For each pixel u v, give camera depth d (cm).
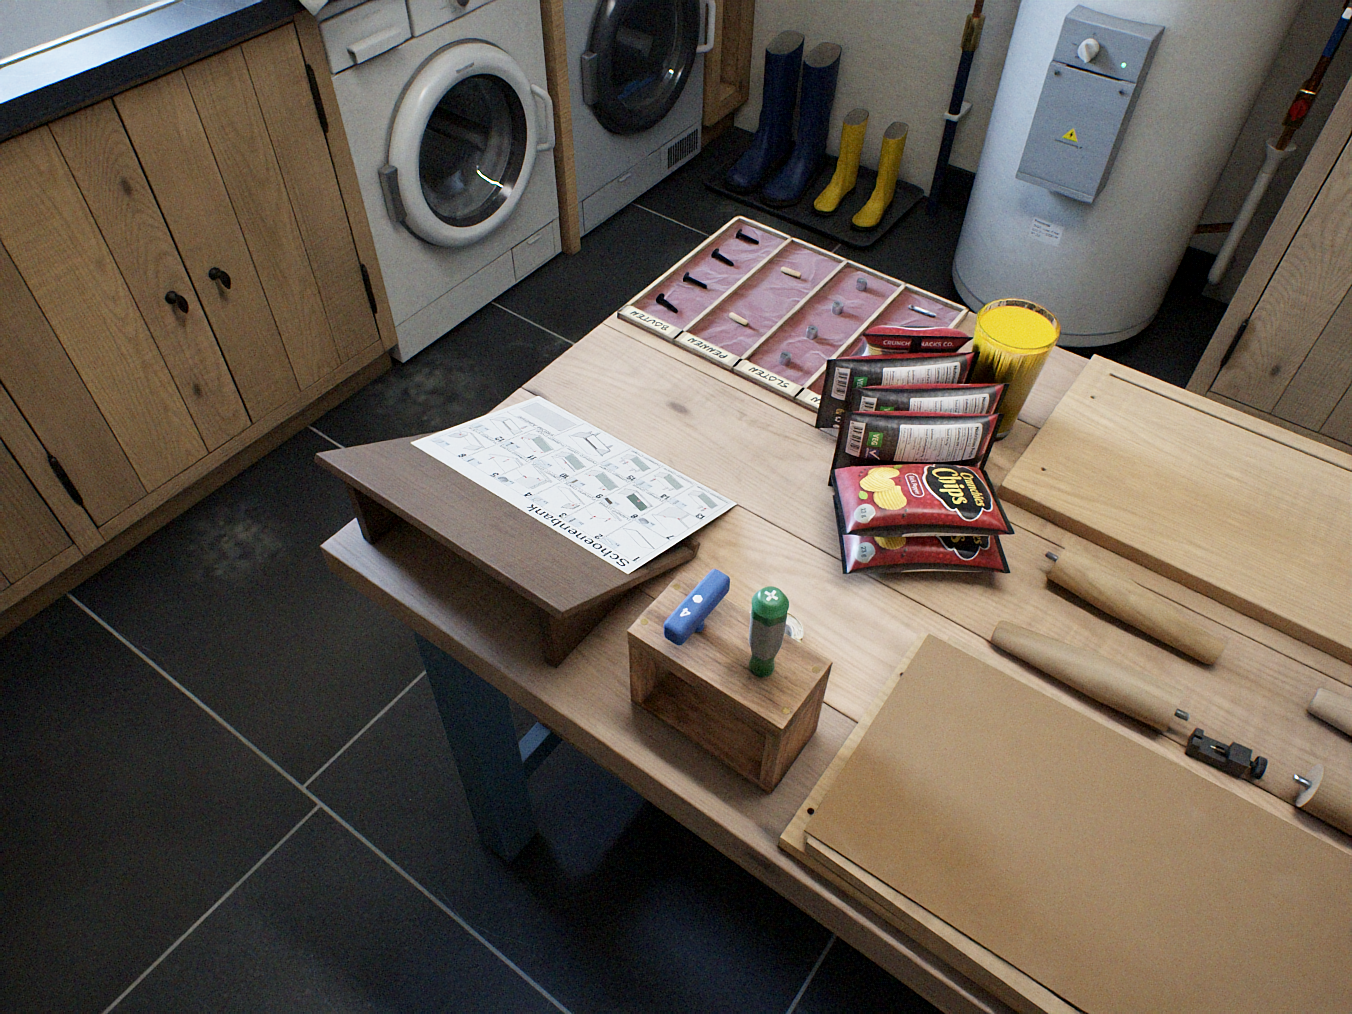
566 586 91.2
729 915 161.6
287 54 182.4
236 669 190.9
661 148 296.8
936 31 271.5
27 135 153.9
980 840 83.5
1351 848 87.7
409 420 236.4
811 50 285.0
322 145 197.1
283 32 179.9
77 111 158.2
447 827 170.8
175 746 180.3
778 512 112.4
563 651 98.1
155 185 173.4
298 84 186.9
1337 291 203.6
